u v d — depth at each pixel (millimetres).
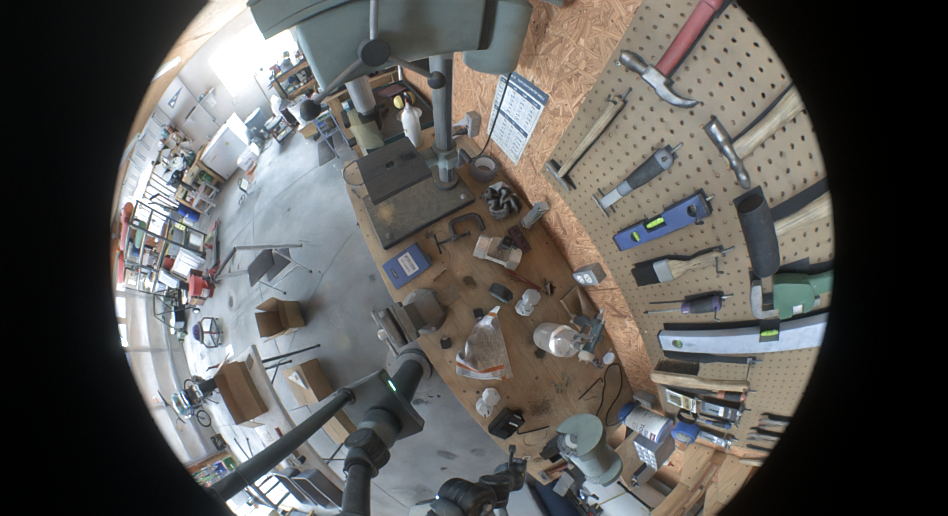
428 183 651
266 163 1635
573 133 338
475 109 626
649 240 273
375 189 410
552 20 181
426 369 1154
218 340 809
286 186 1567
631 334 470
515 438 460
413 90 912
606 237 411
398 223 601
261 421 361
